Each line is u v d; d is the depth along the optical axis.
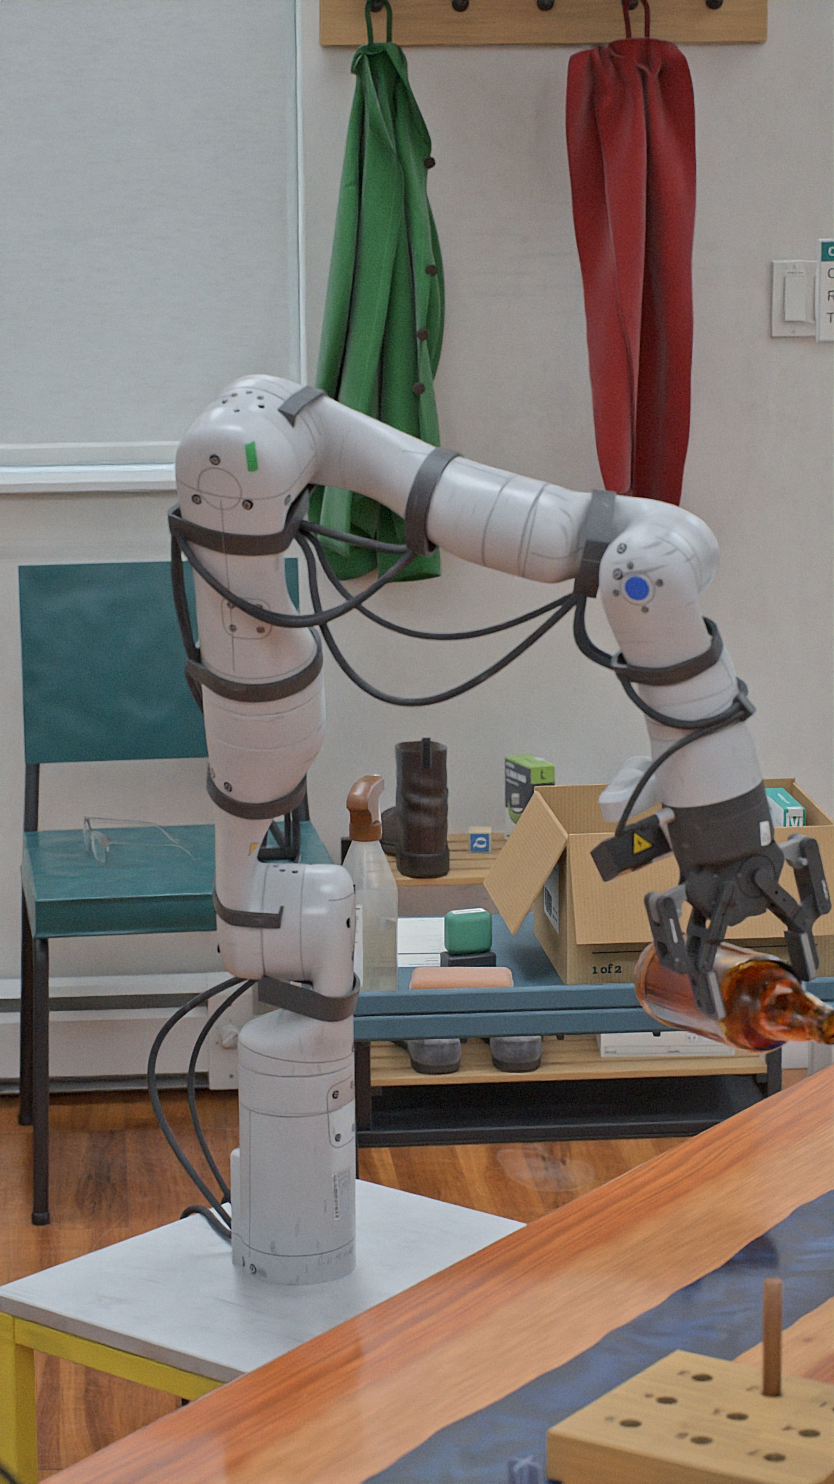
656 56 5.491
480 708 5.793
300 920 2.949
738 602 5.795
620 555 2.645
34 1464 3.033
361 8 5.543
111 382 5.727
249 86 5.656
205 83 5.649
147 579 5.560
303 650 2.820
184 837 5.512
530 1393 2.580
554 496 2.687
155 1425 2.529
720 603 5.793
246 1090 2.998
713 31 5.596
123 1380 4.672
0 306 5.689
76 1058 5.764
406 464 2.728
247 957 2.961
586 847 3.914
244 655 2.805
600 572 2.664
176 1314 2.946
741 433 5.743
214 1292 2.994
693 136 5.538
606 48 5.483
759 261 5.692
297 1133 2.983
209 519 2.744
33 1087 5.225
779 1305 2.468
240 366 5.739
